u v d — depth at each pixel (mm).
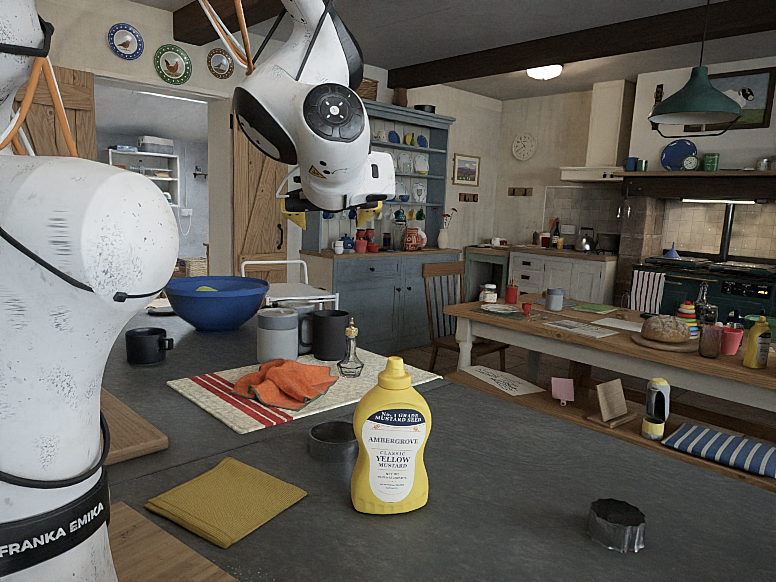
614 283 4893
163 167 6883
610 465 822
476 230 6061
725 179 4143
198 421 916
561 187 5593
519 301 3237
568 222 5571
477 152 5870
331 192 709
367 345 4547
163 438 805
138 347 1179
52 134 3121
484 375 2774
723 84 4124
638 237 4694
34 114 3027
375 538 619
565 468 806
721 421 2878
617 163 4919
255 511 651
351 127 608
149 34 3463
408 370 1231
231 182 3994
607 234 5206
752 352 2005
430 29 3664
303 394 1005
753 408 3775
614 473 797
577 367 3390
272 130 640
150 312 1689
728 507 717
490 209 6177
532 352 3492
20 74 347
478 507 692
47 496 385
